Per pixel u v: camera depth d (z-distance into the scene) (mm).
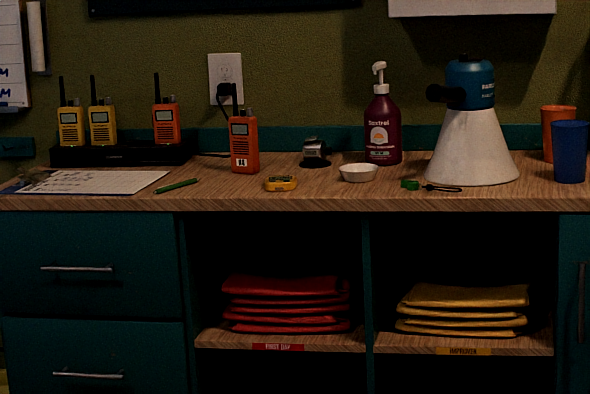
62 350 2438
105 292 2382
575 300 2173
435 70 2592
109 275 2370
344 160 2562
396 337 2339
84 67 2769
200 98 2725
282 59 2661
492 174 2253
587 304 2170
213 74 2698
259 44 2663
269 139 2693
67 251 2378
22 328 2446
